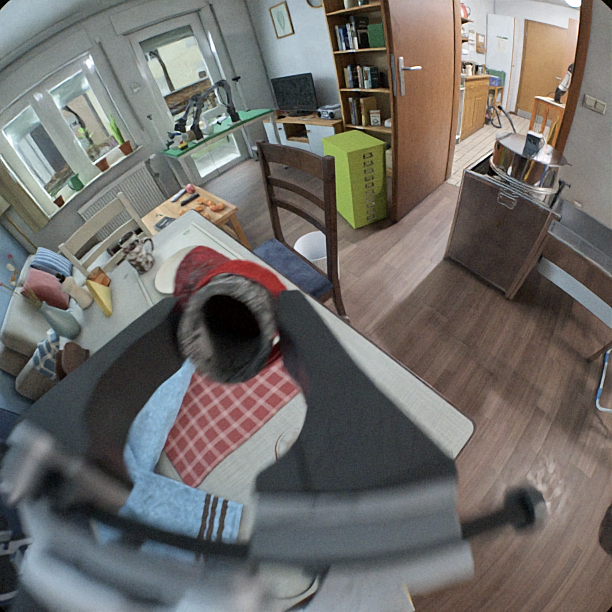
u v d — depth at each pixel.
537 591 0.352
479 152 2.227
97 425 0.057
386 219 1.761
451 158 1.798
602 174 0.793
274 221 1.069
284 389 0.438
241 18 1.689
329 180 0.629
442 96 1.217
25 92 0.872
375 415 0.054
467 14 1.460
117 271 0.816
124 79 1.480
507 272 1.091
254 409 0.426
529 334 1.044
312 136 2.258
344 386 0.061
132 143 2.027
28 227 1.572
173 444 0.409
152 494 0.338
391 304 1.347
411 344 1.191
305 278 0.950
